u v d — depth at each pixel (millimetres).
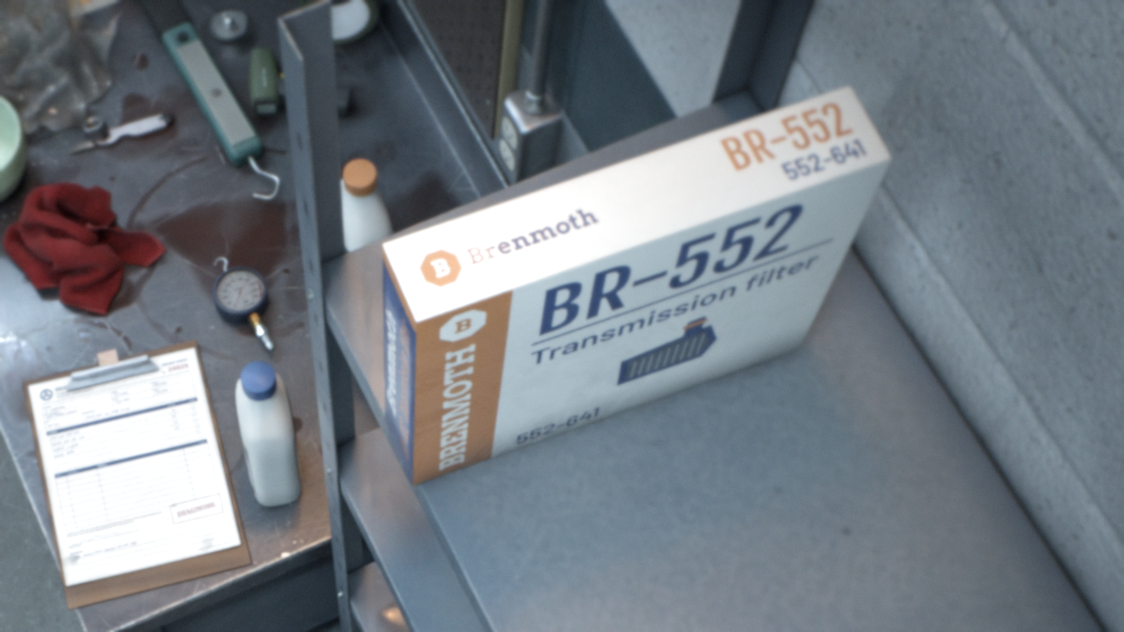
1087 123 901
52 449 1906
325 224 1159
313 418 1916
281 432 1723
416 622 1440
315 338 1281
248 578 1862
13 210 2028
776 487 1128
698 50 1310
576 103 1606
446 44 1842
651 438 1144
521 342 986
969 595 1097
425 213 2010
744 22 1162
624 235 930
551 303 953
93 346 1958
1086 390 1002
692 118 1237
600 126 1571
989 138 991
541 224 934
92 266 1947
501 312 941
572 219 935
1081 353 992
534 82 1618
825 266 1048
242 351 1950
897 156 1096
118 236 1996
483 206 1215
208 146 2054
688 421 1148
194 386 1930
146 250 1990
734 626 1093
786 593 1101
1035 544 1108
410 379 993
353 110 2067
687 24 1309
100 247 1935
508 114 1675
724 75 1215
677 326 1046
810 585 1102
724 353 1118
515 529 1123
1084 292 964
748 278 1020
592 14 1480
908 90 1055
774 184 940
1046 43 906
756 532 1117
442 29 1834
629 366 1077
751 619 1095
